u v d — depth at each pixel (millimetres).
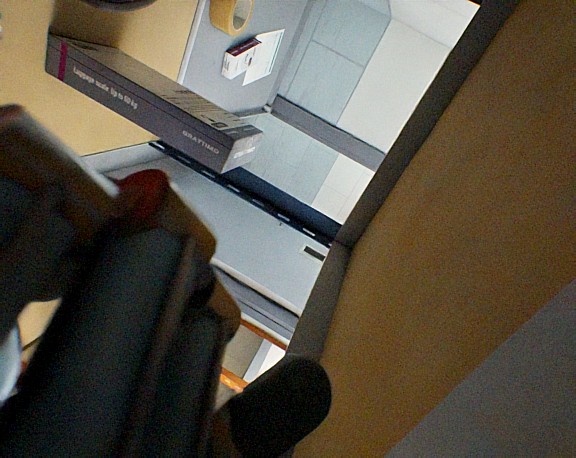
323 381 84
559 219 122
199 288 78
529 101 210
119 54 415
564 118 160
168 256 62
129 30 443
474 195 207
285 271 2110
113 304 53
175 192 66
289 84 1380
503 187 176
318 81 1347
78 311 52
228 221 2307
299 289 2019
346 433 194
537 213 136
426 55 1225
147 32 472
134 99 357
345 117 1366
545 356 70
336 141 1394
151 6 456
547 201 134
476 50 462
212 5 735
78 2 370
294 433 80
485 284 142
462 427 81
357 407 198
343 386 242
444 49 1205
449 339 145
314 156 2670
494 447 70
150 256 59
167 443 63
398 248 305
